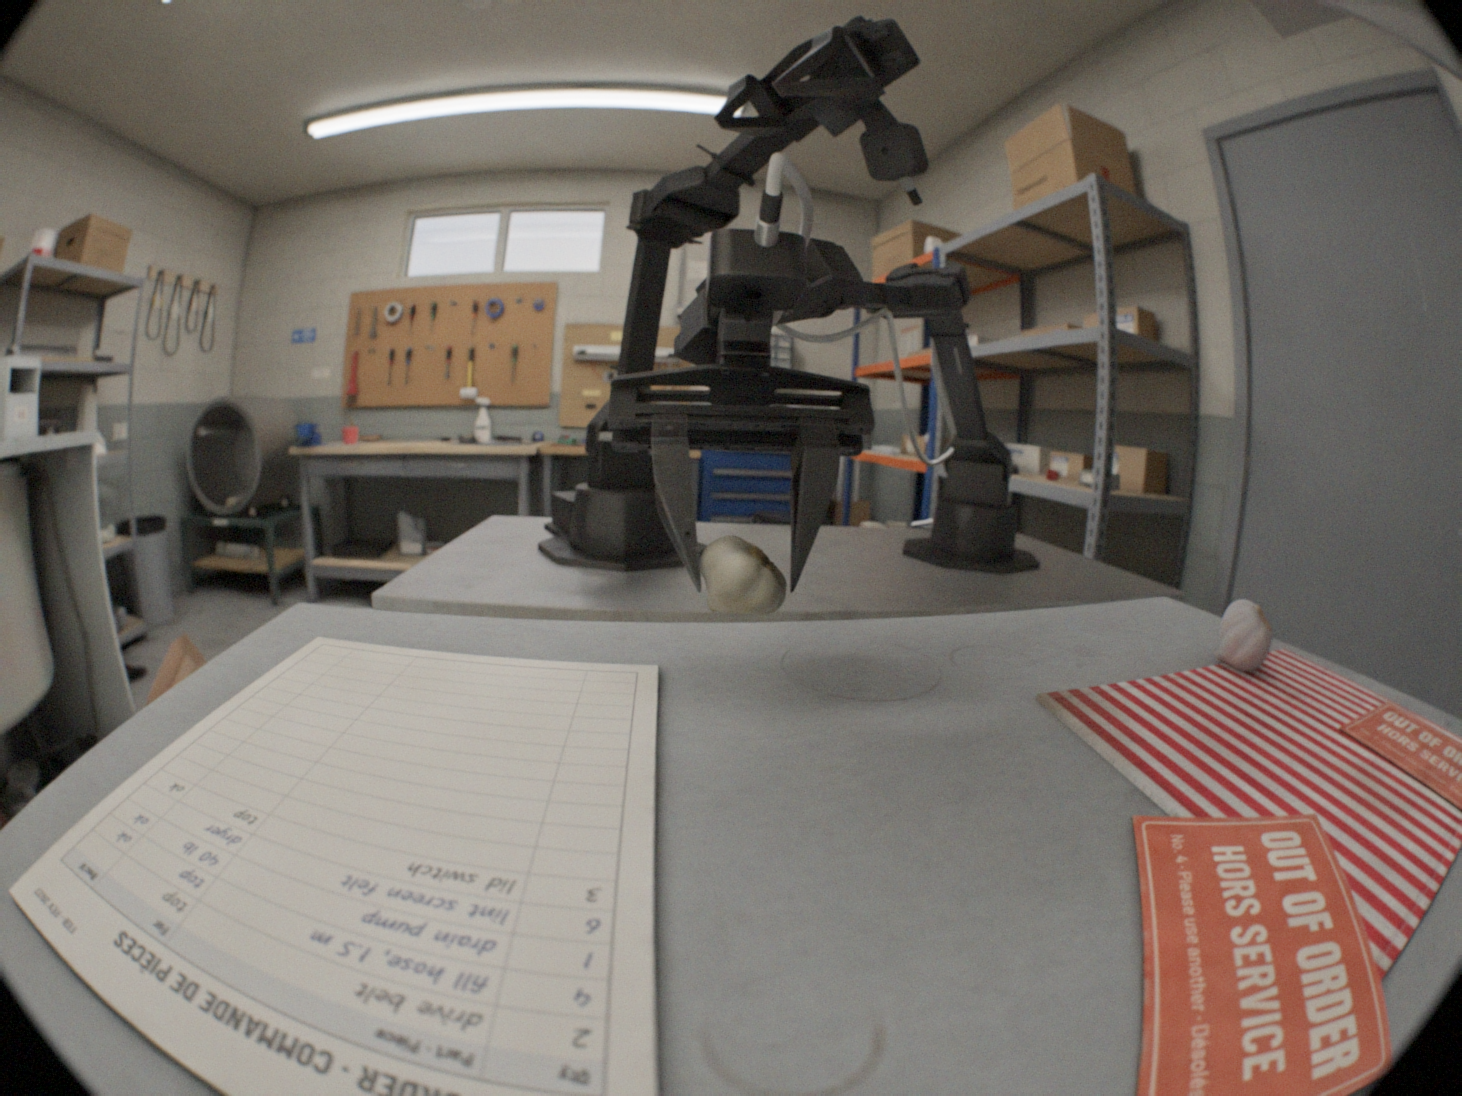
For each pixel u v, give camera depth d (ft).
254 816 0.417
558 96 6.988
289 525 10.418
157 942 0.181
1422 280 1.320
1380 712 0.527
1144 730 0.735
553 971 0.346
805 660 1.120
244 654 0.816
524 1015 0.292
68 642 1.948
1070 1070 0.217
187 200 6.302
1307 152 2.107
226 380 9.380
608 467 2.296
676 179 1.810
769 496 10.472
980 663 1.103
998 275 7.222
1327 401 2.617
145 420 6.590
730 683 1.002
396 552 10.198
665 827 0.592
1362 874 0.227
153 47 2.246
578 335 10.937
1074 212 4.493
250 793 0.451
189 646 4.029
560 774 0.651
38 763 1.633
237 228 8.451
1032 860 0.503
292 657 0.832
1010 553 2.512
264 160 6.968
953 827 0.586
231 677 0.719
